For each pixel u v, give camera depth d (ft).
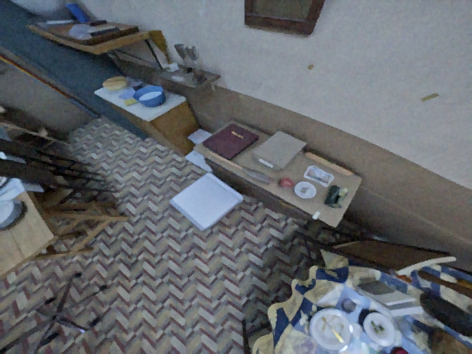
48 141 5.767
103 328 2.892
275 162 1.943
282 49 1.159
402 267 1.269
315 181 2.120
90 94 3.300
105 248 3.834
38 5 1.681
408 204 2.028
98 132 6.186
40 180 2.593
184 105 3.141
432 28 0.650
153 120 2.810
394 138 1.319
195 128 4.078
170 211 4.395
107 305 3.125
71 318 2.977
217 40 1.384
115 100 2.999
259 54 1.315
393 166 1.622
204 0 1.065
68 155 5.563
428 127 1.042
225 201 3.191
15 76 3.987
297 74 1.314
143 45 2.051
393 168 1.648
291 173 2.189
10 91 4.091
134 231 4.092
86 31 1.606
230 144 2.333
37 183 2.613
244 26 1.120
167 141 3.815
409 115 1.059
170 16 1.357
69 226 3.540
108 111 3.970
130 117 3.720
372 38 0.786
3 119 4.339
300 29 0.917
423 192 1.652
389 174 1.771
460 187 1.284
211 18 1.183
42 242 1.823
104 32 1.536
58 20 1.850
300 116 1.807
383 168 1.749
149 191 4.724
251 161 2.301
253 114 2.316
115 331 2.869
